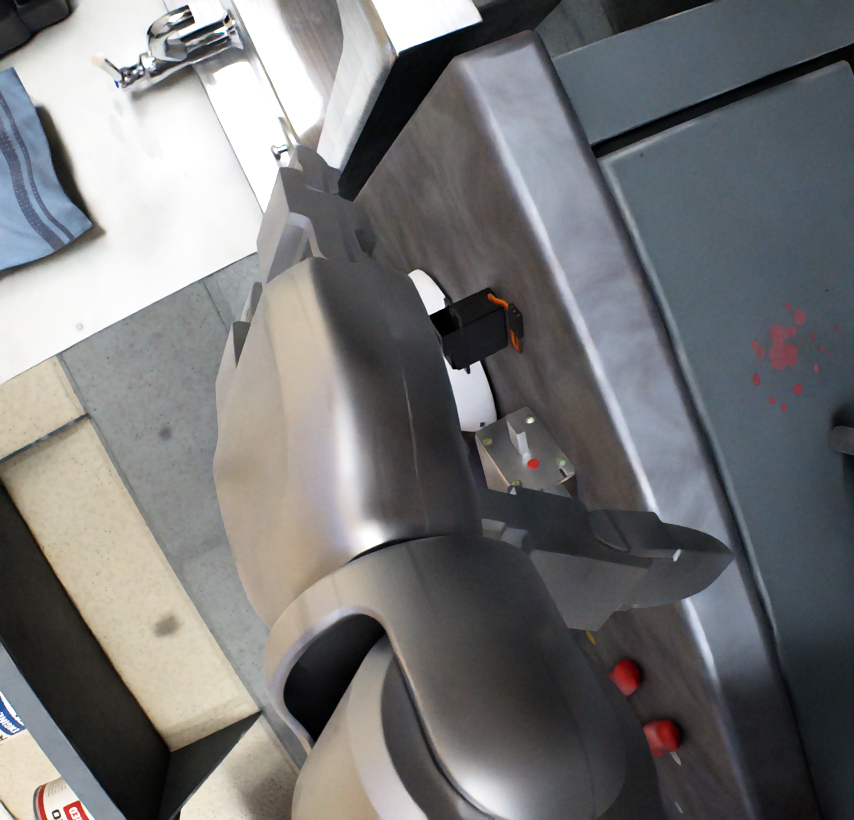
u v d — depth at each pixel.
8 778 0.889
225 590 0.910
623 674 0.377
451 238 0.337
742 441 0.286
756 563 0.296
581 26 0.890
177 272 0.838
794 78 0.287
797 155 0.273
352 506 0.141
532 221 0.244
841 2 0.271
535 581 0.139
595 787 0.107
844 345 0.290
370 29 0.322
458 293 0.375
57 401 0.838
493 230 0.277
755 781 0.301
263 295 0.180
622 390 0.259
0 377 0.814
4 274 0.798
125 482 0.869
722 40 0.263
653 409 0.263
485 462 0.355
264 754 0.953
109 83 0.789
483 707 0.109
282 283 0.175
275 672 0.133
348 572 0.130
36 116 0.701
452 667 0.114
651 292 0.271
